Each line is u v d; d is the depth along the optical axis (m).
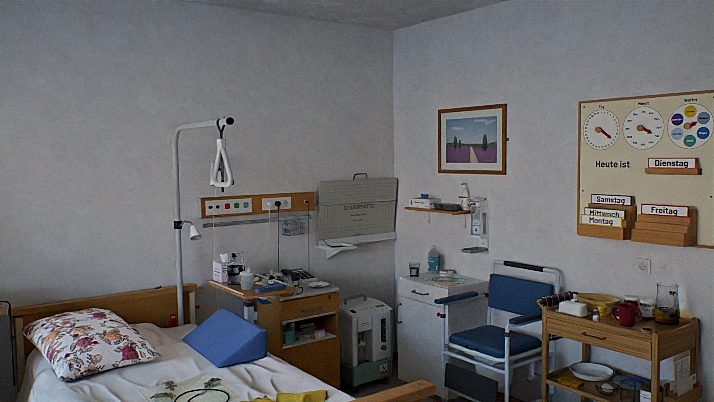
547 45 3.696
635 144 3.270
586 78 3.499
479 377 3.533
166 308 3.731
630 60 3.285
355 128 4.660
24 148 3.343
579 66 3.531
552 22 3.660
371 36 4.707
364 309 4.344
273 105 4.235
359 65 4.653
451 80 4.348
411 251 4.788
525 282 3.770
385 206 4.808
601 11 3.404
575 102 3.564
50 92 3.406
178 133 3.640
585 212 3.423
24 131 3.339
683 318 3.095
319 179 4.490
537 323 3.862
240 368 2.842
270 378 2.709
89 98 3.527
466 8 4.117
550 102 3.700
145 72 3.708
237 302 4.148
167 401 2.471
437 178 4.514
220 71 3.993
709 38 2.962
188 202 3.909
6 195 3.304
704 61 2.986
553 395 3.656
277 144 4.269
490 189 4.113
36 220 3.396
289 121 4.316
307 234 4.452
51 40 3.396
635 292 3.331
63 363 2.676
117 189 3.645
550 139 3.714
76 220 3.519
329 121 4.517
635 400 3.041
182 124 3.538
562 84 3.627
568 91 3.597
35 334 2.995
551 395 3.646
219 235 4.046
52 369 2.794
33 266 3.399
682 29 3.061
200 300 3.990
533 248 3.856
